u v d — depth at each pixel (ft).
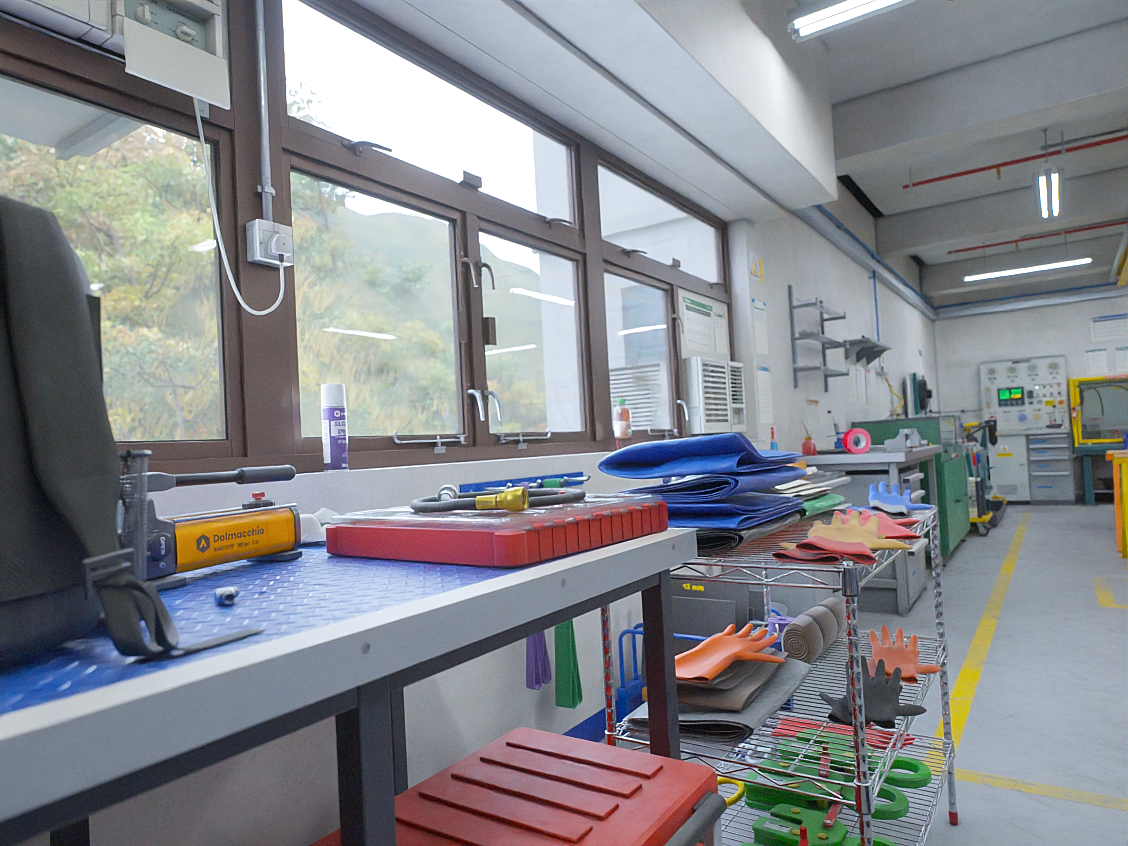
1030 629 11.701
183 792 4.400
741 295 13.246
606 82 7.986
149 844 4.223
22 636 1.894
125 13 4.602
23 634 1.897
